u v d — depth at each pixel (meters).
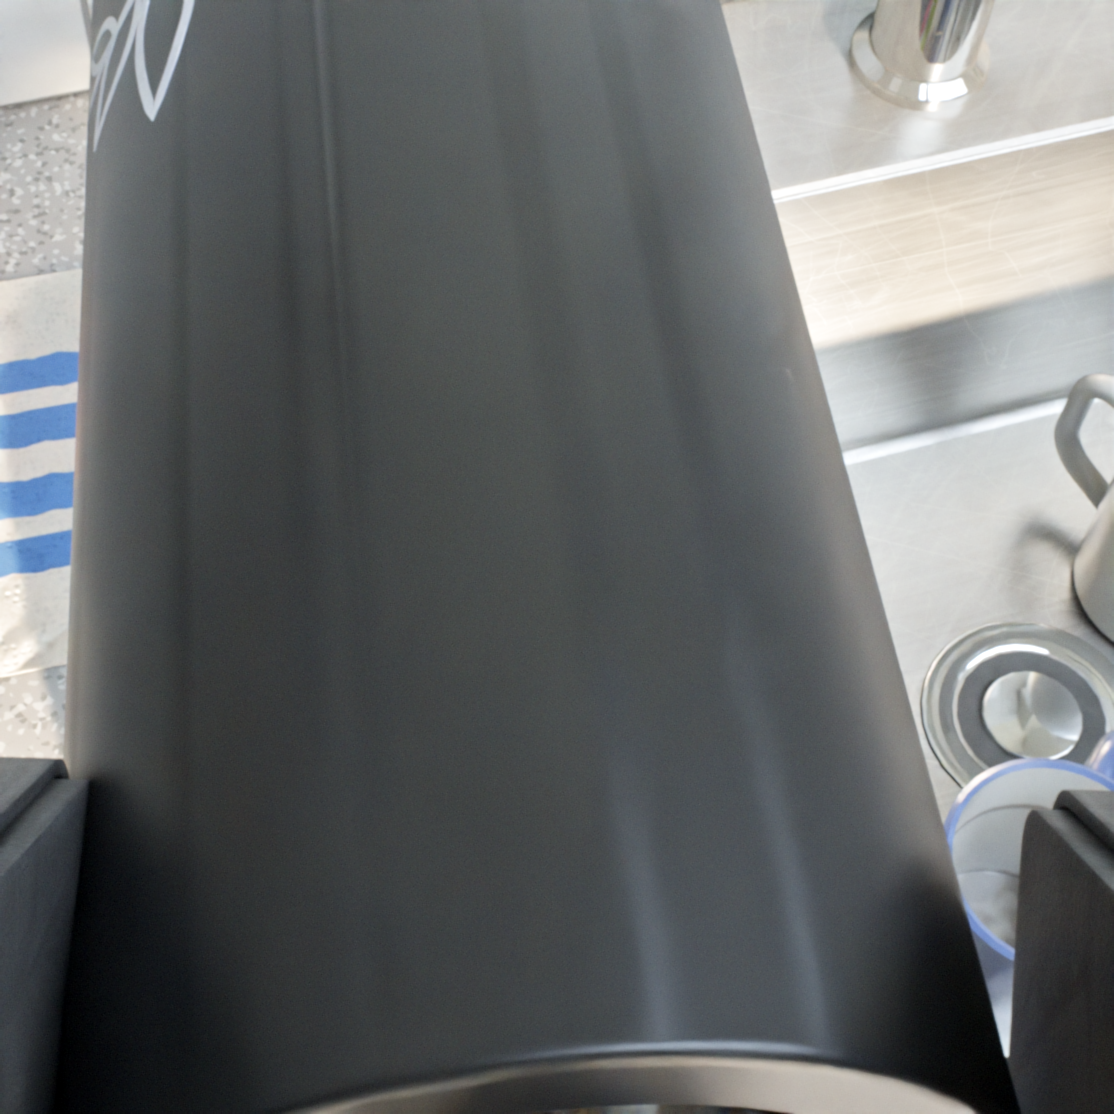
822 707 0.119
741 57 0.772
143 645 0.124
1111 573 0.814
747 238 0.148
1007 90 0.770
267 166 0.142
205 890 0.110
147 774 0.118
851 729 0.120
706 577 0.120
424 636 0.114
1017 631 0.841
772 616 0.121
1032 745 0.811
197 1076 0.104
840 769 0.116
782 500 0.129
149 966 0.110
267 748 0.113
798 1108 0.106
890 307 0.812
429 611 0.115
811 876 0.109
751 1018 0.101
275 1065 0.101
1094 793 0.124
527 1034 0.099
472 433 0.123
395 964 0.102
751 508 0.126
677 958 0.102
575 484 0.121
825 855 0.111
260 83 0.147
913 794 0.123
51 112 0.743
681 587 0.118
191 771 0.115
